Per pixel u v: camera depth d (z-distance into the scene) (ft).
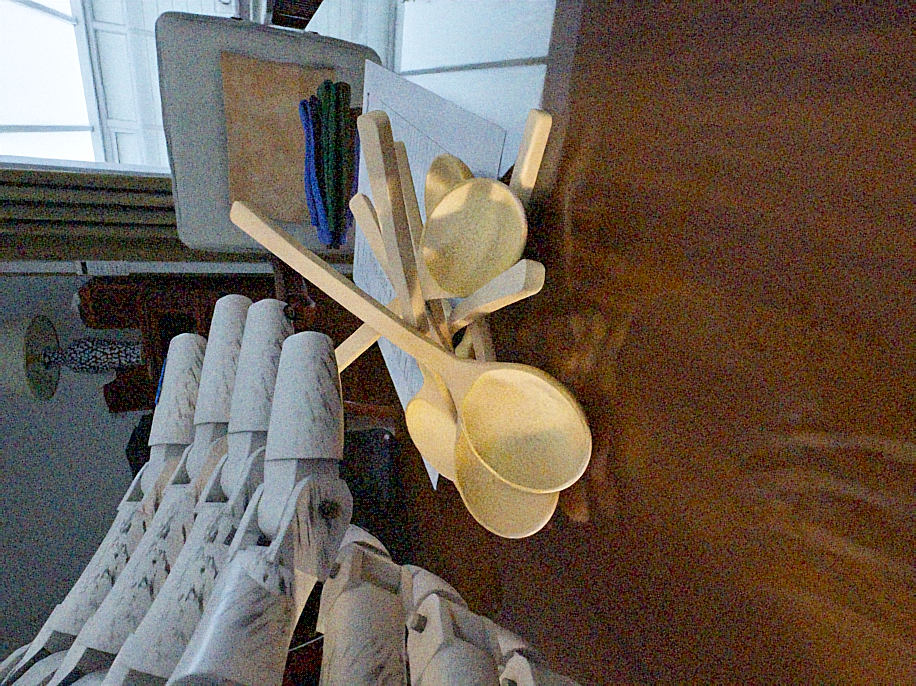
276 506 0.272
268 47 5.093
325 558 0.270
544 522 0.553
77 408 8.067
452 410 0.659
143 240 7.138
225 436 0.370
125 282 6.928
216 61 5.010
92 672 0.288
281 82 4.860
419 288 0.555
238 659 0.199
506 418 0.563
